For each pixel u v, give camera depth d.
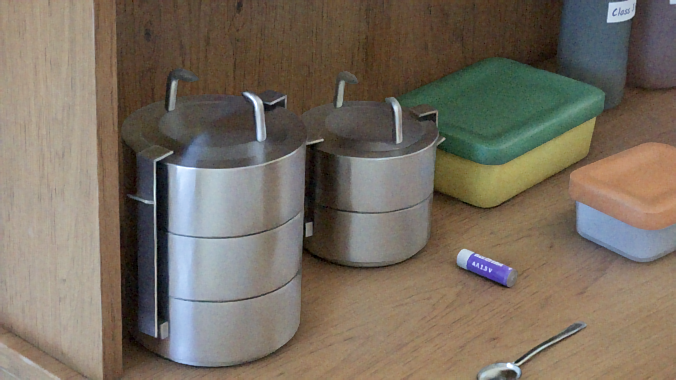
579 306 1.274
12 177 1.148
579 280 1.311
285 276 1.169
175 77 1.160
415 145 1.292
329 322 1.239
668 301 1.286
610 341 1.229
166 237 1.133
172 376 1.165
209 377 1.166
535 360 1.202
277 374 1.172
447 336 1.227
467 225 1.389
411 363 1.192
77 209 1.106
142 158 1.106
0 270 1.194
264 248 1.143
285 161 1.129
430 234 1.372
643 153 1.403
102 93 1.060
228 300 1.149
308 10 1.437
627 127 1.584
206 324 1.155
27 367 1.178
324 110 1.347
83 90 1.063
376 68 1.531
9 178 1.151
